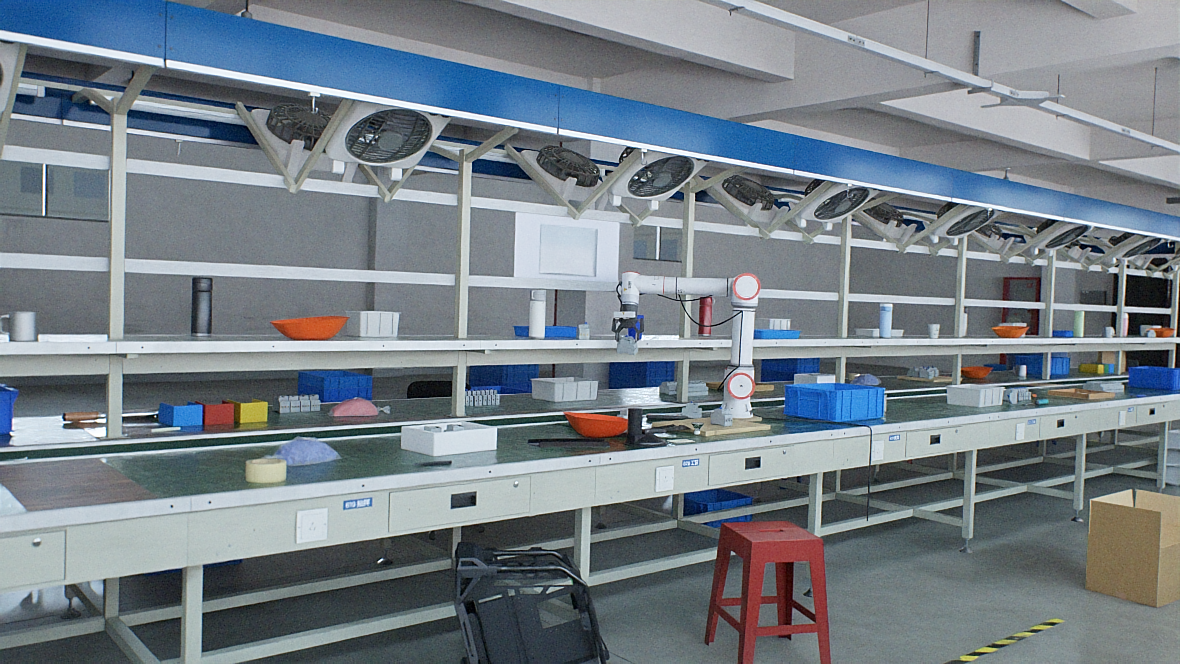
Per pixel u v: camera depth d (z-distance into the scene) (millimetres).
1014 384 6886
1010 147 12611
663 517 4879
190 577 2466
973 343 6164
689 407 4242
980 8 6847
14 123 11107
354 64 2867
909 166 4782
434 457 3030
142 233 12051
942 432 4588
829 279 21156
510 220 15626
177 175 3234
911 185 4801
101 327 11801
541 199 16006
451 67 3080
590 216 4397
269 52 2702
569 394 4782
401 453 3083
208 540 2392
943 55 7068
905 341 5660
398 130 3307
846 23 7728
